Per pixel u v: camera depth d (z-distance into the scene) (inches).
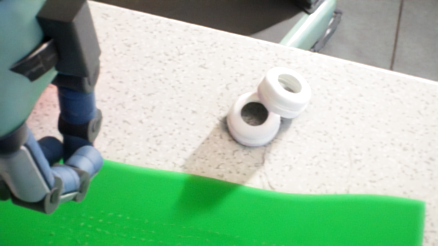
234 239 21.77
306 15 53.99
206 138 23.31
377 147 23.36
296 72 24.42
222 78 24.24
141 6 53.85
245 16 53.75
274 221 22.02
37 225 21.75
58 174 12.37
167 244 21.67
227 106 23.81
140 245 21.63
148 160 22.94
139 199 22.18
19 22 9.10
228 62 24.50
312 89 24.17
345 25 65.77
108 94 23.86
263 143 23.13
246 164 22.98
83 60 9.87
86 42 9.78
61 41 9.60
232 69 24.39
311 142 23.36
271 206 22.21
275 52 24.72
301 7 53.96
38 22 9.39
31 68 9.56
